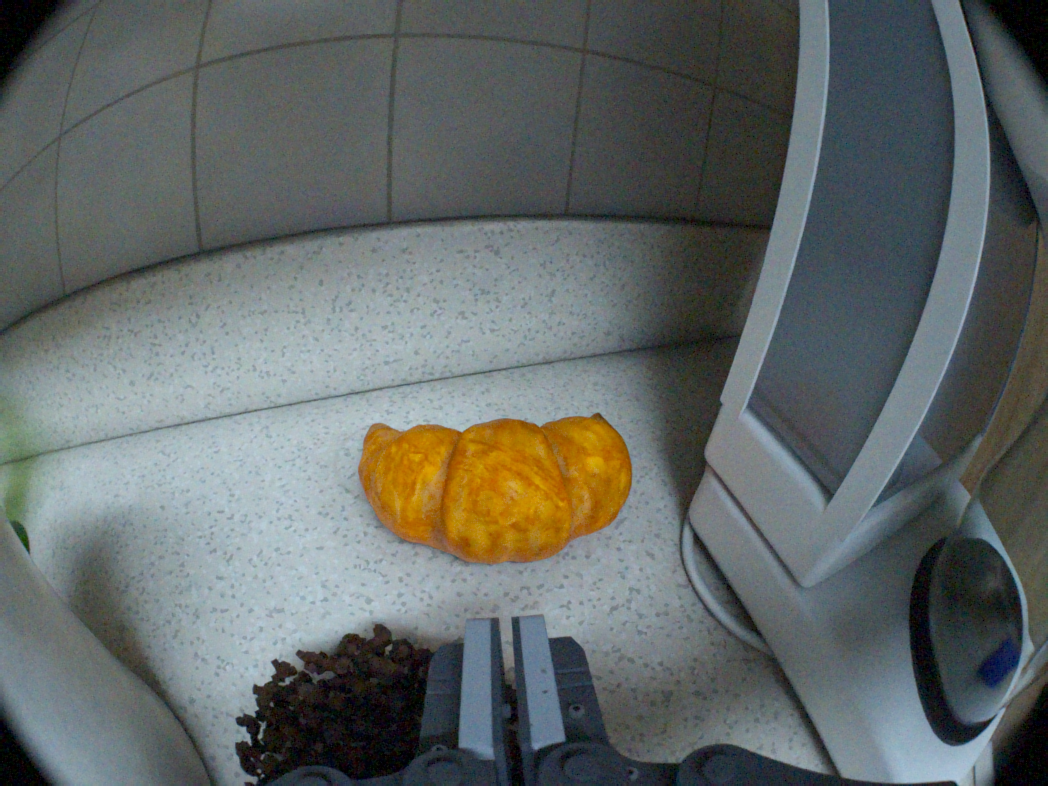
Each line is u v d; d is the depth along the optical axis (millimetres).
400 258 244
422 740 60
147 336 199
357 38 173
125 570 150
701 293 348
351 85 188
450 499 168
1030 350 145
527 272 280
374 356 271
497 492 164
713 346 377
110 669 71
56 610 55
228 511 195
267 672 136
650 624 173
